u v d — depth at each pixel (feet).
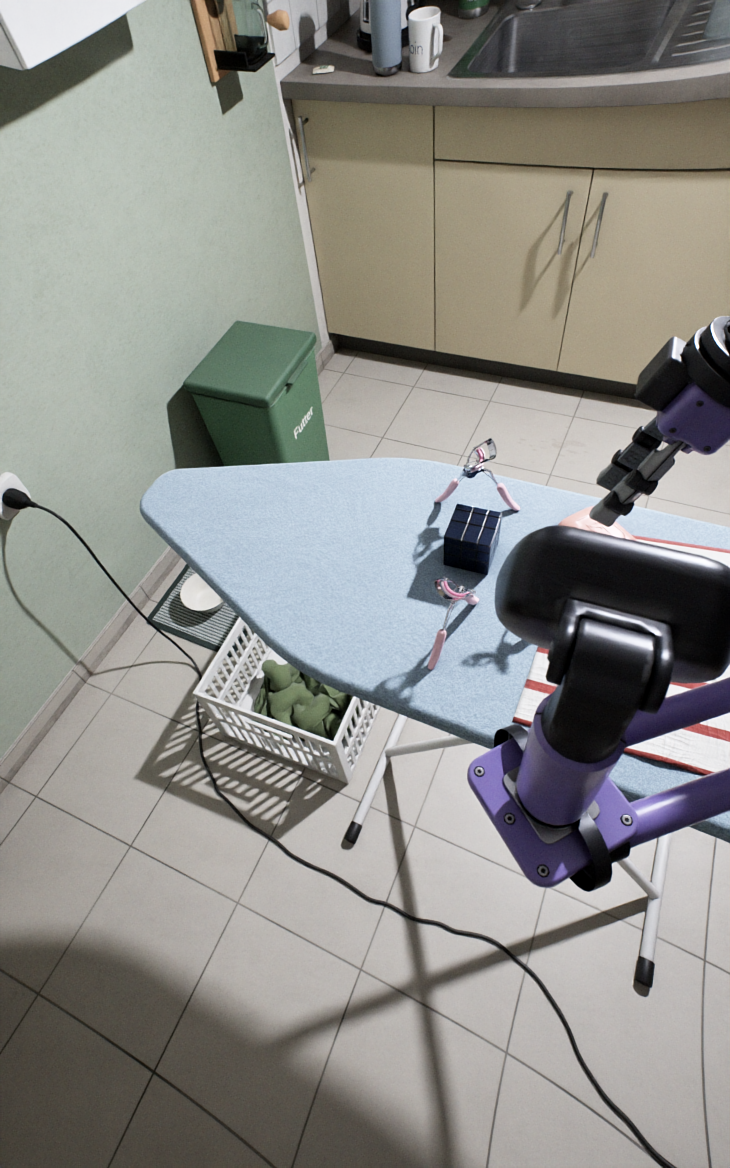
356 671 2.348
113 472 5.407
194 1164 3.852
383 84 5.665
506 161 5.797
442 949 4.283
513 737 1.050
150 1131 3.949
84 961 4.477
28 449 4.585
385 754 5.024
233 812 4.966
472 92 5.407
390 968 4.250
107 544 5.587
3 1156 4.022
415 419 7.510
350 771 4.928
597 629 0.627
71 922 4.631
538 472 6.784
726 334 1.285
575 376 7.387
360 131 6.131
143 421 5.563
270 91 5.910
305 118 6.260
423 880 4.540
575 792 0.805
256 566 2.702
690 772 2.017
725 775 1.036
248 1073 4.021
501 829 0.965
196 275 5.663
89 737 5.483
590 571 0.708
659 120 5.173
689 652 0.679
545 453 6.942
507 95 5.324
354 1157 3.777
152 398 5.585
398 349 8.147
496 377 7.808
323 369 8.286
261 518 2.867
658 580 0.687
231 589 2.641
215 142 5.437
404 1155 3.759
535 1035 3.978
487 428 7.281
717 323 1.320
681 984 4.063
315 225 7.085
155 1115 3.980
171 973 4.372
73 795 5.191
